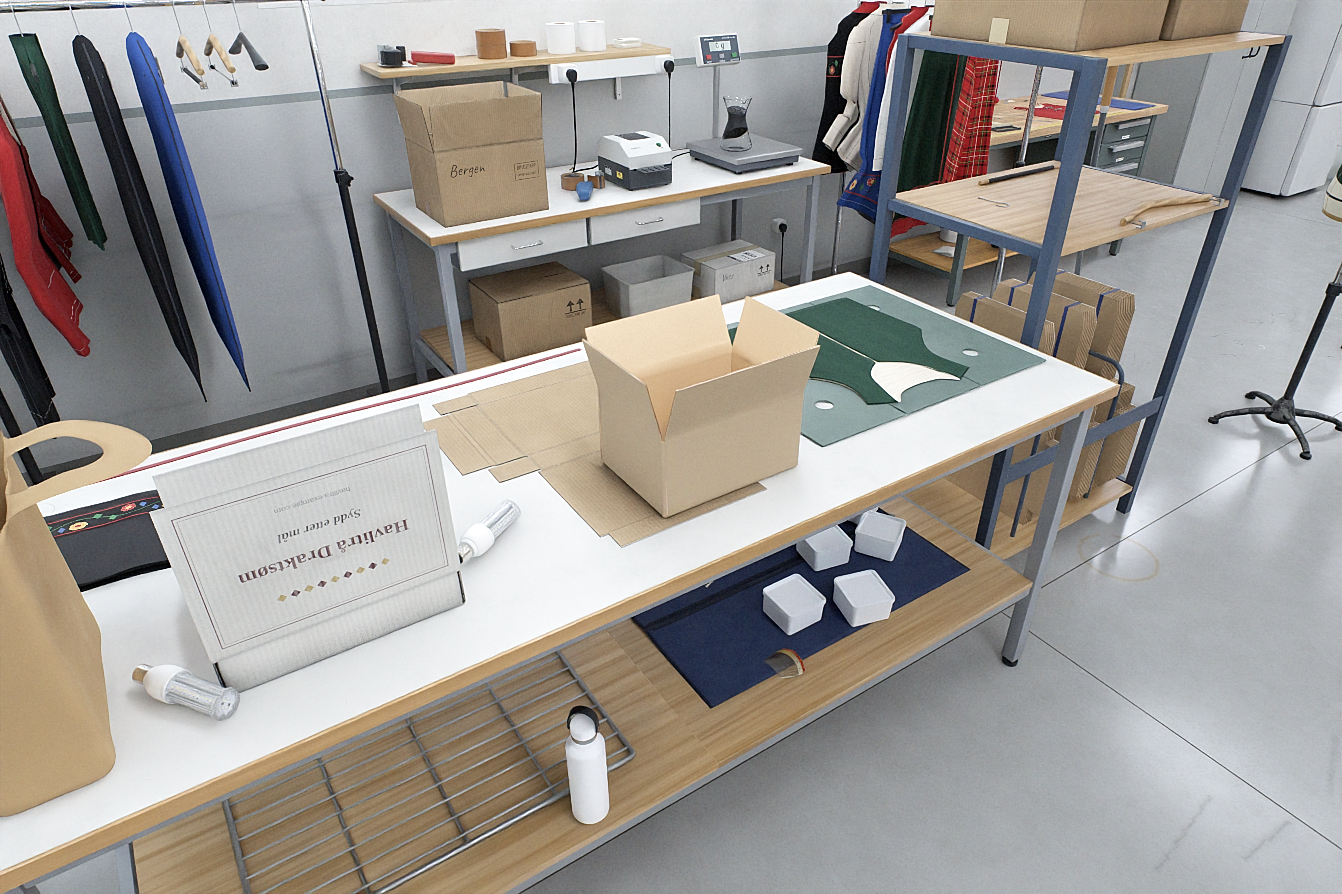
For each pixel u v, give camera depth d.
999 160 5.370
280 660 1.181
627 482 1.587
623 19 3.598
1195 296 2.618
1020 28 2.020
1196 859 1.927
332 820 1.654
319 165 3.190
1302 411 3.532
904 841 1.964
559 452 1.697
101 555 1.402
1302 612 2.618
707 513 1.526
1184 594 2.687
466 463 1.662
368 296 3.104
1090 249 5.519
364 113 3.198
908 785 2.092
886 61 3.810
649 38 3.701
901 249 4.903
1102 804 2.047
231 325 2.619
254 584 1.108
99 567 1.376
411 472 1.166
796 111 4.316
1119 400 2.787
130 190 2.344
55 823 1.002
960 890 1.865
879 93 3.959
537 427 1.780
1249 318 4.560
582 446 1.717
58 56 2.640
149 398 3.217
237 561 1.081
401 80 3.134
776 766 2.138
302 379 3.510
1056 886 1.873
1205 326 4.470
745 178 3.522
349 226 2.961
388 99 3.223
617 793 1.706
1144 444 2.904
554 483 1.604
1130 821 2.009
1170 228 5.900
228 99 2.938
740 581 2.250
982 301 2.669
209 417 3.370
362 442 1.105
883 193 2.464
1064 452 2.054
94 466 0.990
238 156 3.030
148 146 2.870
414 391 1.923
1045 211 2.362
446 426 1.784
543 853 1.596
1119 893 1.860
